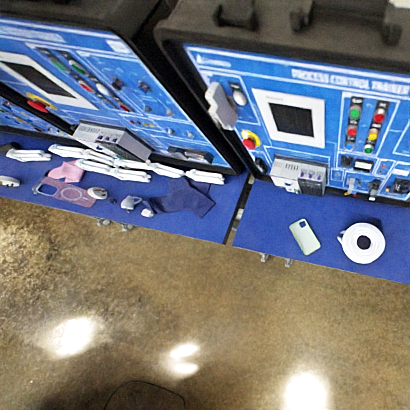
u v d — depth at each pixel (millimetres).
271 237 716
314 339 1305
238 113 459
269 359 1277
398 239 709
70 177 780
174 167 800
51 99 557
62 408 1220
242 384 1242
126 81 438
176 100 438
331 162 572
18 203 1595
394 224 724
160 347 1304
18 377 1268
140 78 421
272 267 1433
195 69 374
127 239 1503
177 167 800
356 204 747
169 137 630
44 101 581
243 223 732
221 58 340
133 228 1526
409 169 526
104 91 469
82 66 421
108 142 614
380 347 1287
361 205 746
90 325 1345
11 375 1272
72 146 833
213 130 567
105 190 753
